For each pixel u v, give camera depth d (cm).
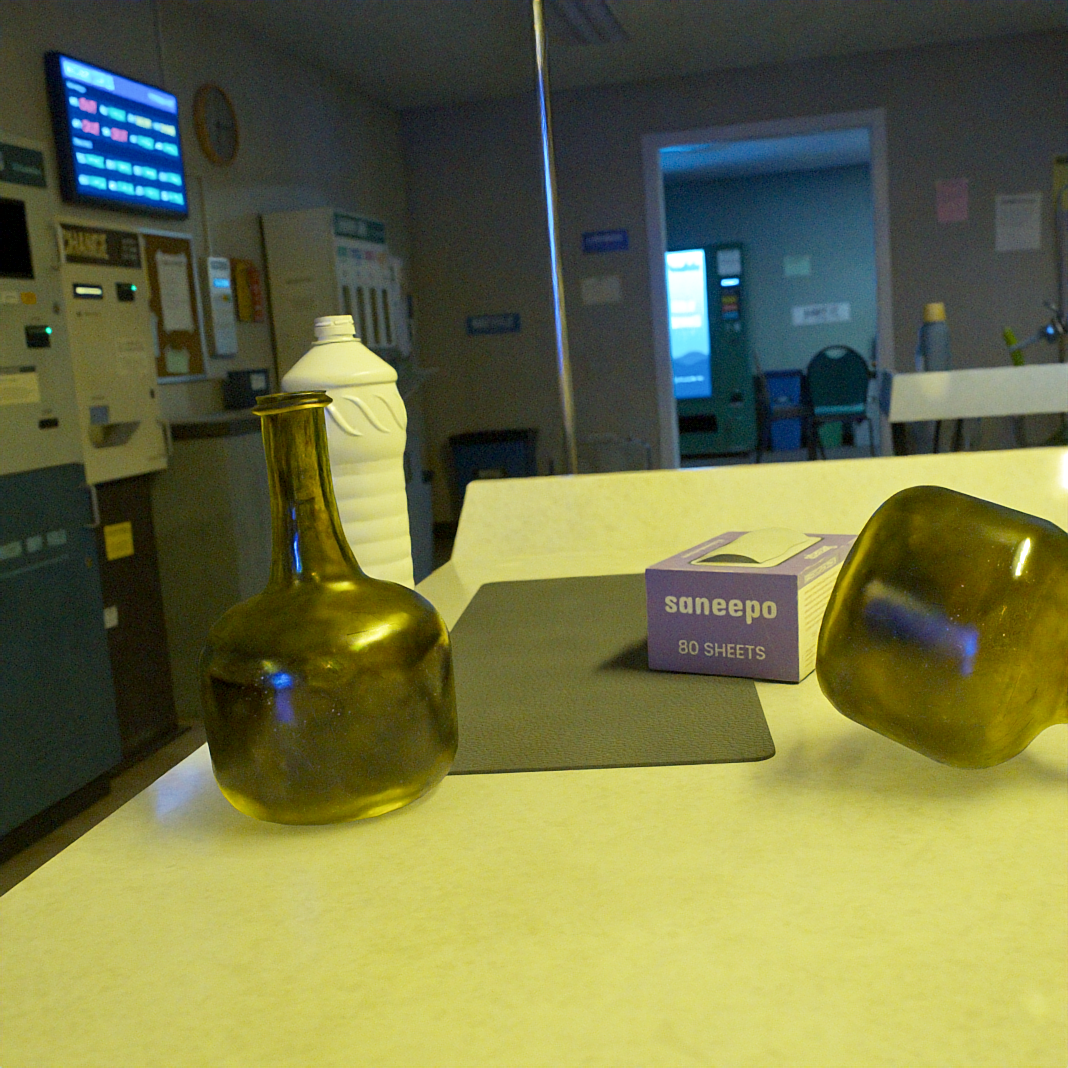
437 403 737.5
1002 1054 39.0
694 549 91.4
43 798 297.8
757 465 139.4
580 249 705.7
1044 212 651.4
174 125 451.3
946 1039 40.1
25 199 300.6
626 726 74.4
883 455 687.5
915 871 52.5
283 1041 43.0
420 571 592.7
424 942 49.4
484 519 142.0
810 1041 40.6
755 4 545.6
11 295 293.2
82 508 318.2
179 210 452.3
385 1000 45.2
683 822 59.7
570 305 711.8
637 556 134.3
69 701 309.5
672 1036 41.5
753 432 1099.7
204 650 63.3
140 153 427.8
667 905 51.1
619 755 69.3
